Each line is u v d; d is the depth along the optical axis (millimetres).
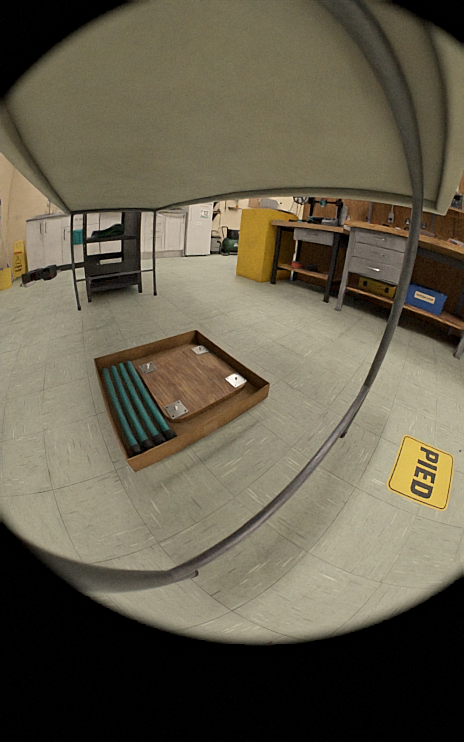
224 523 285
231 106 167
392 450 477
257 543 243
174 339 916
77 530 120
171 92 124
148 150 286
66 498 183
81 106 87
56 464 253
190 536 236
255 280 2412
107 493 265
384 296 1554
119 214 2590
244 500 351
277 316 1463
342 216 1927
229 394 673
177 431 512
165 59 67
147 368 716
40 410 375
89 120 124
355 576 123
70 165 243
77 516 157
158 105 145
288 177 472
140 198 852
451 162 124
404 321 1679
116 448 399
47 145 124
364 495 347
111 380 636
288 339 1157
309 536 257
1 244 1206
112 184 498
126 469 352
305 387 784
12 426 239
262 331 1218
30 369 505
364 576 115
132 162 336
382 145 195
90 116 116
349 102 126
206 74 102
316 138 232
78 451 332
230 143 285
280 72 100
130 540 174
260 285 2246
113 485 293
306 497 363
